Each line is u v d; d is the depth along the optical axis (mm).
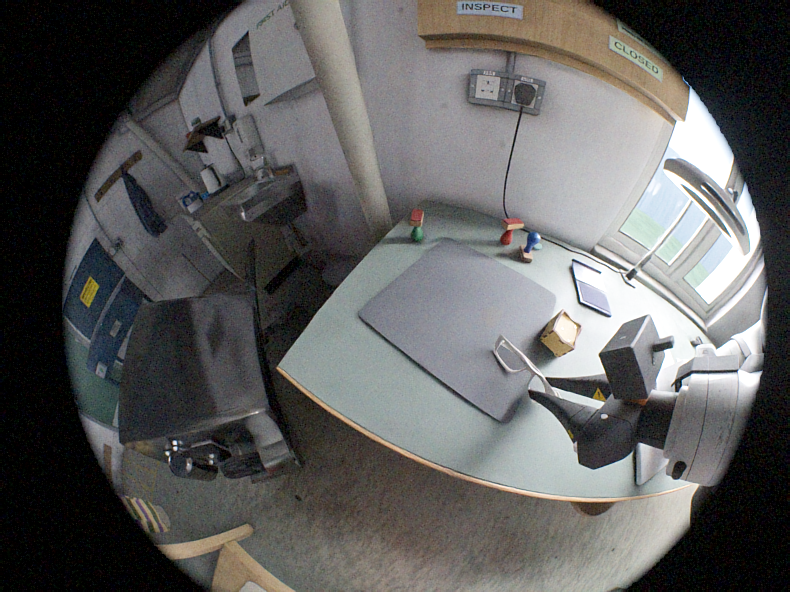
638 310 318
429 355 275
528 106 238
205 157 788
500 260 406
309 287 1388
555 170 353
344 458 733
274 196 674
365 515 563
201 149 653
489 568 344
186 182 776
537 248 423
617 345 90
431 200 618
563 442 187
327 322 313
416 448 203
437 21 109
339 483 653
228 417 278
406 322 309
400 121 416
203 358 325
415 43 200
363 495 626
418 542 480
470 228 484
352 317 319
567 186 366
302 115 453
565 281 372
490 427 214
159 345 242
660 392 66
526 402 230
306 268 1524
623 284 374
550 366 259
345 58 151
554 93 199
